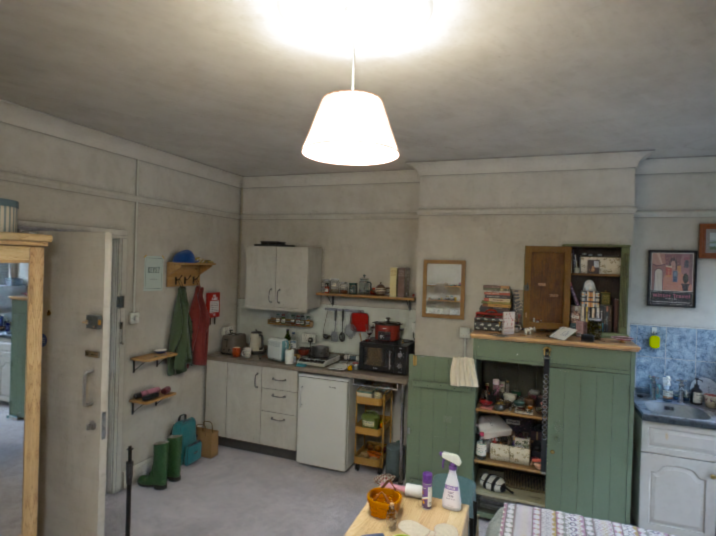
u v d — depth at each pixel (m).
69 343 2.572
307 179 4.706
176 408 4.209
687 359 3.570
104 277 2.483
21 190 2.876
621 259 3.310
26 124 2.877
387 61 2.012
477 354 3.364
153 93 2.494
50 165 3.044
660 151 3.375
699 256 3.531
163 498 3.535
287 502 3.531
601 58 1.922
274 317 4.866
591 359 3.101
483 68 2.053
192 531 3.120
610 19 1.621
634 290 3.705
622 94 2.307
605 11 1.572
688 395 3.567
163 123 3.048
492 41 1.805
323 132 1.486
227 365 4.468
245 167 4.423
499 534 2.181
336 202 4.631
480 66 2.034
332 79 2.228
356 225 4.553
